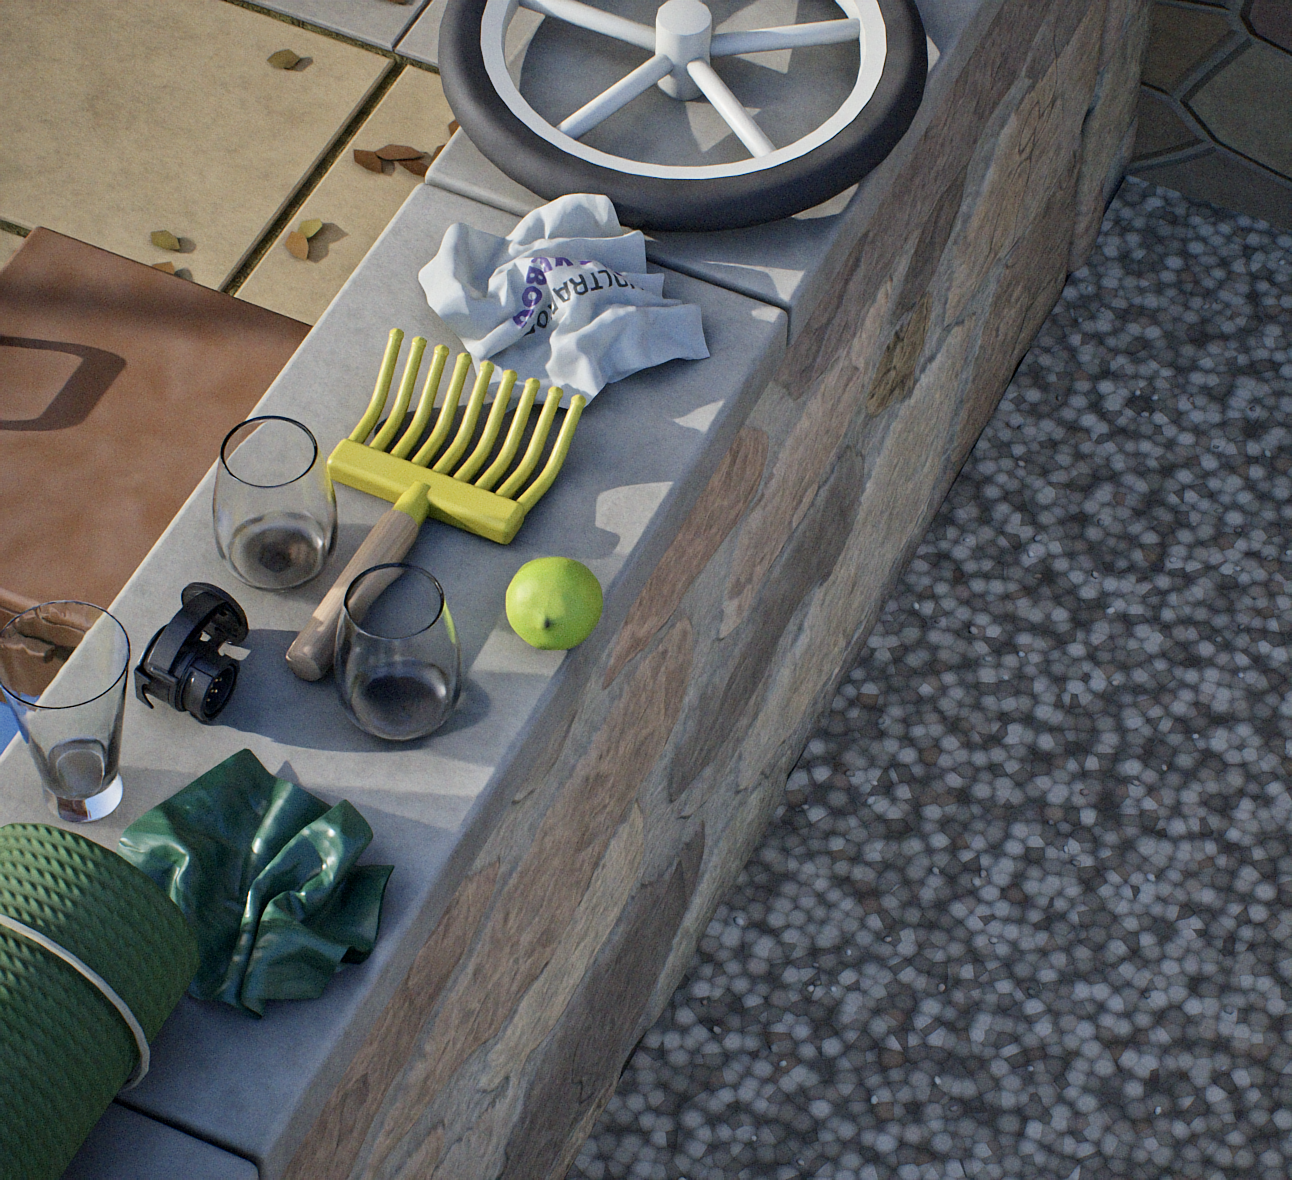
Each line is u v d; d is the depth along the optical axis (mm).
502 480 2823
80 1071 2373
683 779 3202
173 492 3216
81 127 4125
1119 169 4076
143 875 2432
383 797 2639
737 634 3232
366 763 2657
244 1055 2505
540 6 3093
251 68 4189
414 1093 2779
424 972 2706
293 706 2687
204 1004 2529
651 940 3298
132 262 3383
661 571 2939
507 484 2801
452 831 2622
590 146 3046
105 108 4145
